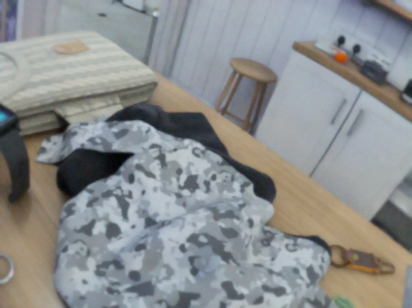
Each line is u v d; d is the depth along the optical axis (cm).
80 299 18.0
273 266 24.5
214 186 30.6
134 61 44.5
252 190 31.7
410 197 133.7
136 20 400.5
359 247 32.8
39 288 19.1
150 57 237.0
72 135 30.4
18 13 117.1
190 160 31.6
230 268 20.5
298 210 35.3
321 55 126.5
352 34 144.5
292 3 160.4
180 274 21.1
